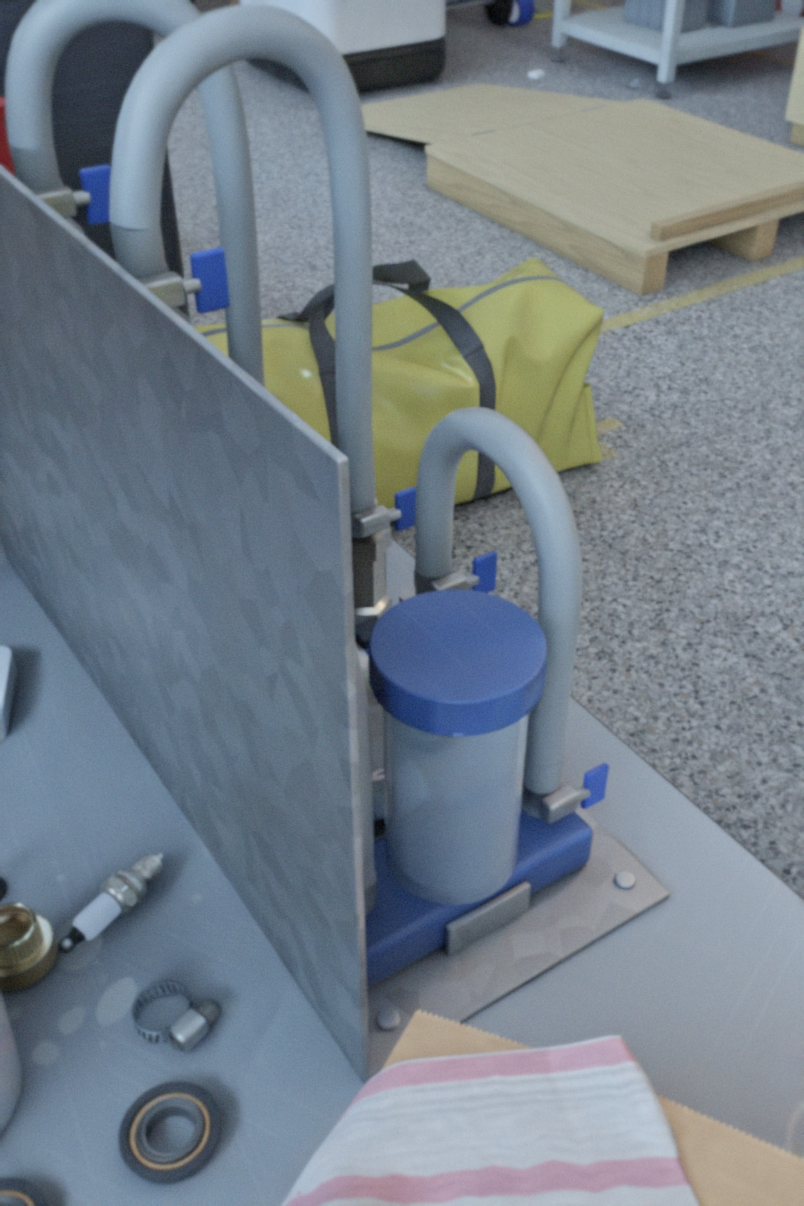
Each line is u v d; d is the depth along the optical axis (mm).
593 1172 343
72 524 518
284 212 3227
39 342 456
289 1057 441
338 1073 436
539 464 417
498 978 464
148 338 351
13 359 501
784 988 466
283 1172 408
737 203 2872
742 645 1804
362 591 571
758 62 4417
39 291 431
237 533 346
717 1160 352
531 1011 456
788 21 4311
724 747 1632
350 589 296
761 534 2038
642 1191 339
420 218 3202
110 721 580
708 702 1704
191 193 3330
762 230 2930
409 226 3156
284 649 346
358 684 394
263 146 3655
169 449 371
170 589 425
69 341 422
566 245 2973
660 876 507
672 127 3451
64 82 643
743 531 2045
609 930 482
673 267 2944
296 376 1857
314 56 416
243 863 472
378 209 3251
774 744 1638
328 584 301
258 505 324
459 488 2026
